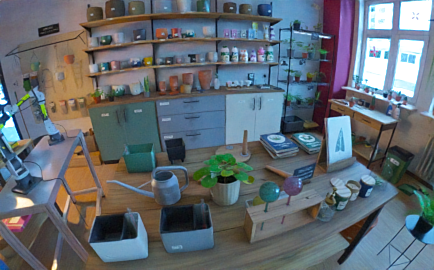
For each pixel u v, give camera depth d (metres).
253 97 2.434
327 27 2.626
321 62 2.957
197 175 0.774
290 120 3.243
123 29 2.085
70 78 2.097
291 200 0.622
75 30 1.894
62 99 2.163
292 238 0.590
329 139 0.944
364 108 2.129
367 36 2.350
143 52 2.277
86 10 1.837
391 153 1.739
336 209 0.676
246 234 0.619
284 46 2.720
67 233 0.715
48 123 1.121
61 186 1.813
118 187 0.856
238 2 2.298
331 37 2.598
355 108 2.145
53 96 2.104
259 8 2.206
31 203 0.597
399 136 1.977
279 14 2.492
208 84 2.463
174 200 0.771
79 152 2.299
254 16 2.130
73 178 1.983
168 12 1.930
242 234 0.626
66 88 2.128
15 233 0.890
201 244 0.549
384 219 1.305
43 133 2.257
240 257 0.537
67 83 2.107
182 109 2.262
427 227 0.630
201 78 2.405
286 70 2.743
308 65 2.955
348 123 0.983
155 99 2.118
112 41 2.105
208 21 2.322
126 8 1.984
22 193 0.632
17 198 0.603
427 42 1.432
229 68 2.662
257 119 2.580
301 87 3.090
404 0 1.566
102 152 2.198
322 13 2.625
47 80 1.995
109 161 2.322
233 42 2.521
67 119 2.289
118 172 0.974
